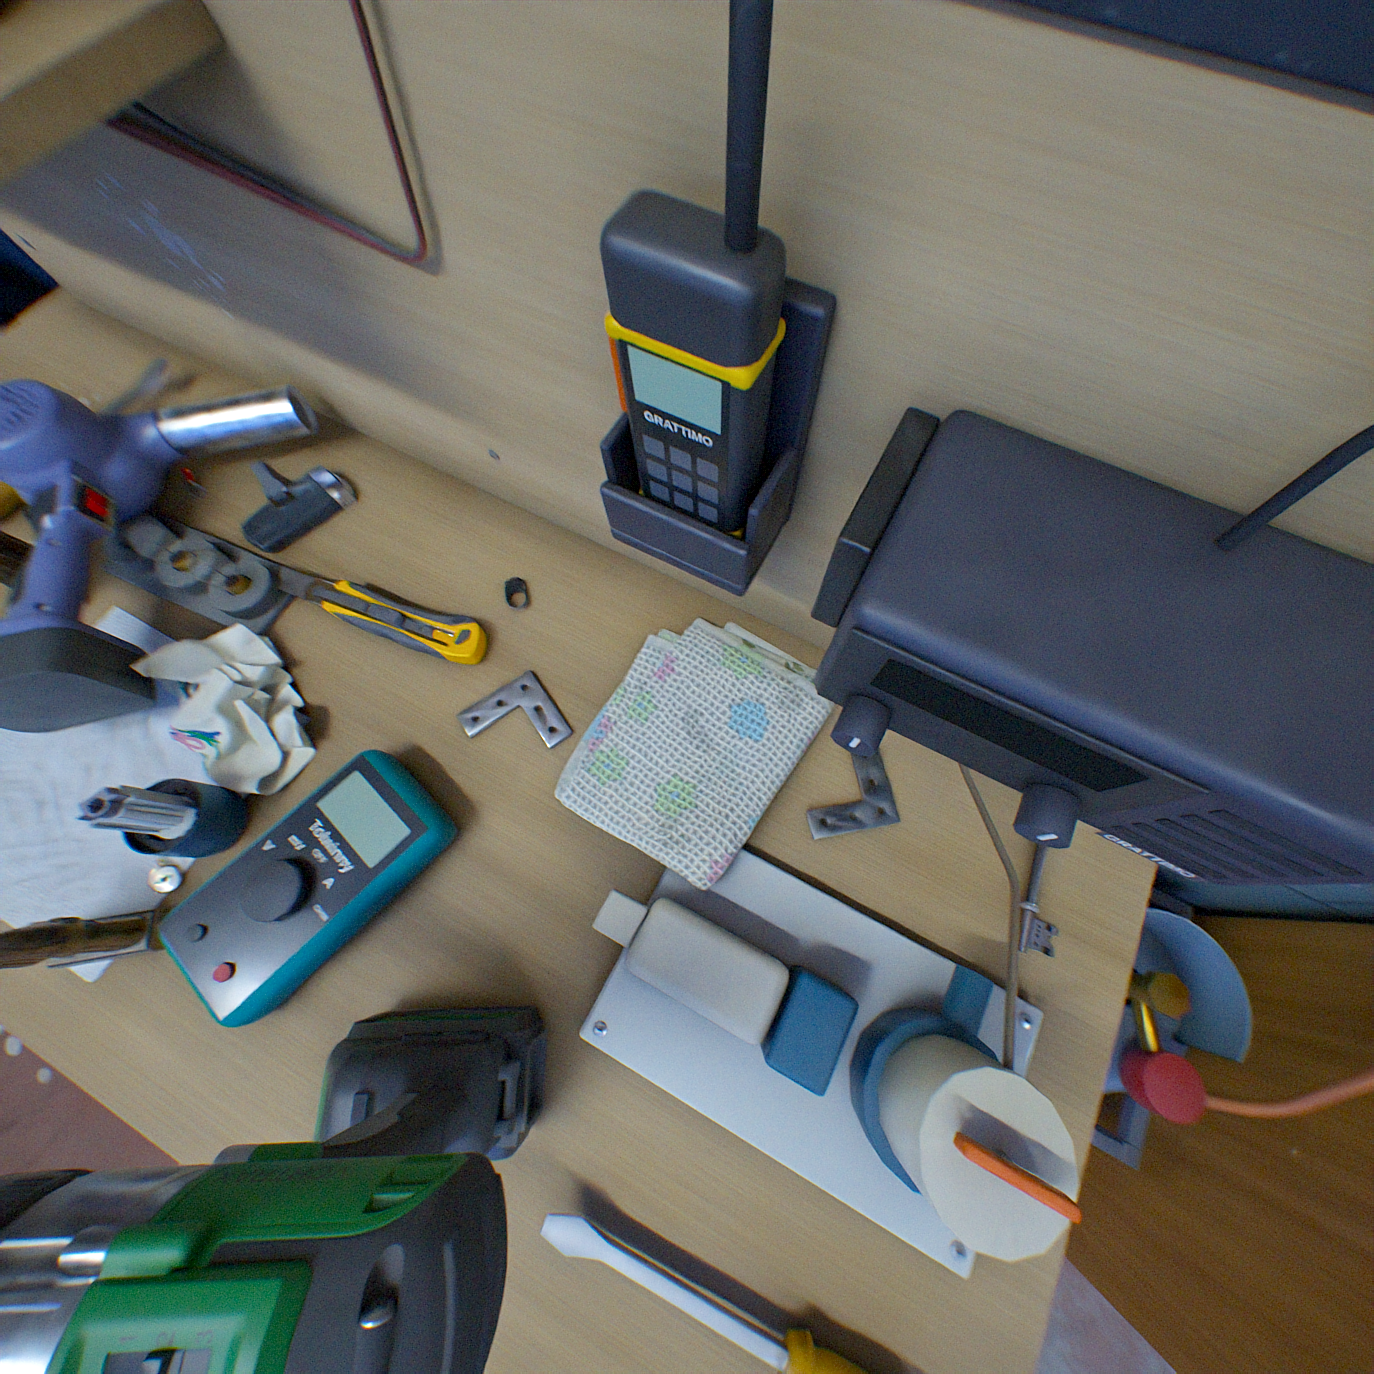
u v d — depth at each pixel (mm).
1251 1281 617
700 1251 296
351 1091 260
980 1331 286
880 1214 293
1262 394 158
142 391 477
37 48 188
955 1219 219
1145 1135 815
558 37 165
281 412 428
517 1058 289
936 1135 228
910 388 207
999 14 122
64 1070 321
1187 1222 707
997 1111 231
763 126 133
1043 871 364
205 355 500
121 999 334
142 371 505
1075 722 165
